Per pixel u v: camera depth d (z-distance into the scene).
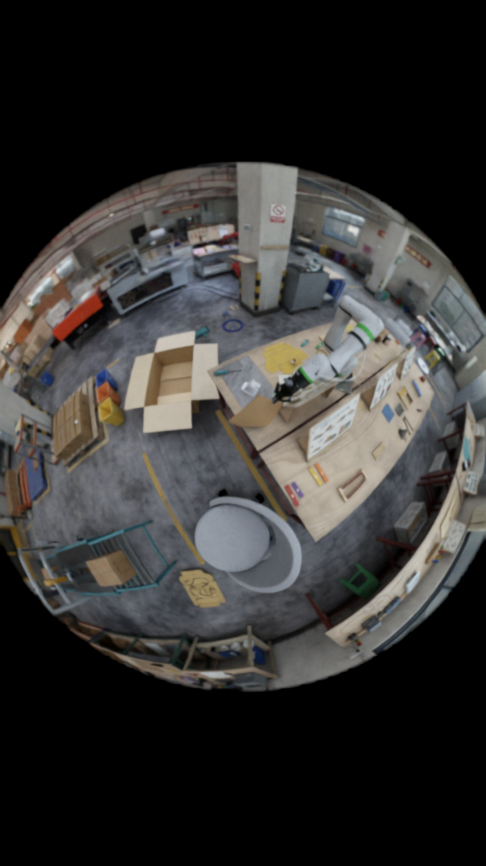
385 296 2.992
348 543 1.486
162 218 3.563
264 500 1.582
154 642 0.725
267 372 1.239
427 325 1.970
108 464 1.809
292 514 1.473
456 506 0.728
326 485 0.986
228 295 2.801
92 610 0.842
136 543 1.508
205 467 1.815
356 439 1.074
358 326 0.668
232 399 1.172
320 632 0.807
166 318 2.617
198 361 1.857
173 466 1.817
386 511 1.566
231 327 2.460
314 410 1.143
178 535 1.574
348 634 0.456
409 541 1.148
